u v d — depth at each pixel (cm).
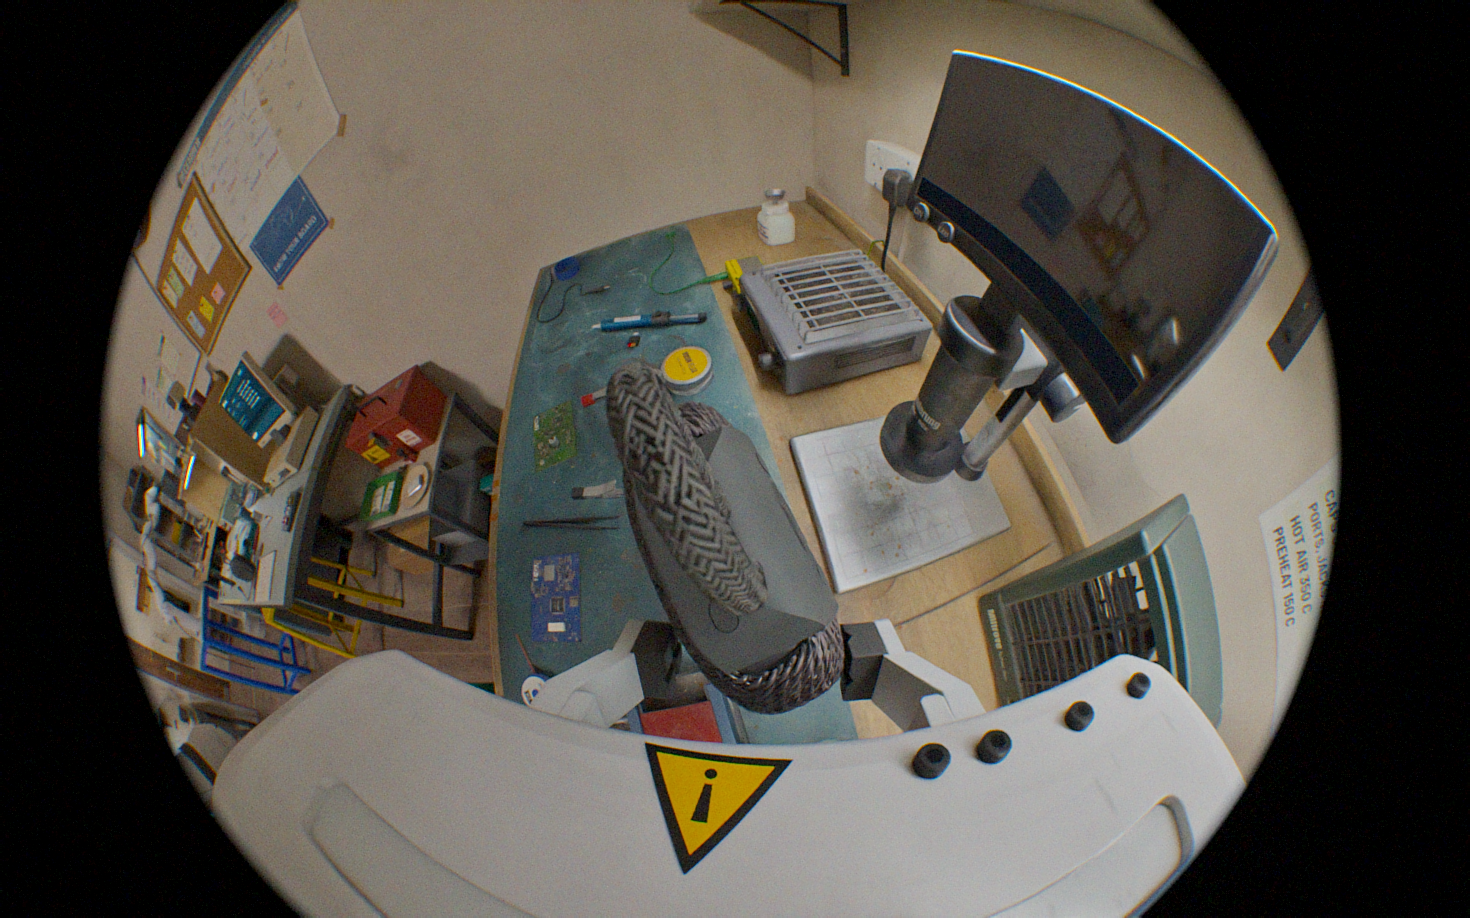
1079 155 5.1
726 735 21.1
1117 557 10.3
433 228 50.2
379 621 63.8
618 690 7.6
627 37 31.7
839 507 31.2
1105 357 7.2
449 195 46.1
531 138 43.7
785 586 6.4
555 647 28.9
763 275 41.1
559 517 35.8
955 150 10.9
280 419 48.0
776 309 37.6
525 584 32.4
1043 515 27.8
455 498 112.0
